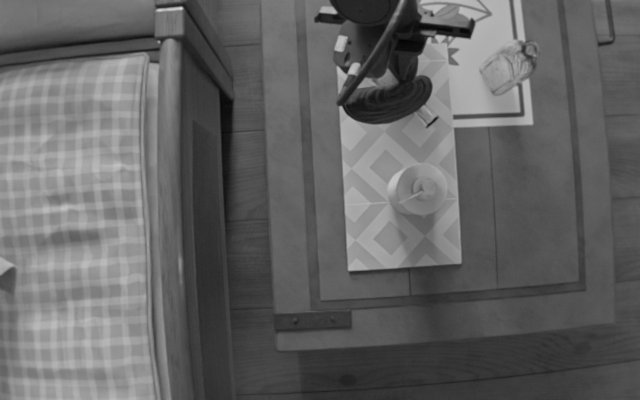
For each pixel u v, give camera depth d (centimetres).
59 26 109.6
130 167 101.3
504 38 100.4
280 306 99.0
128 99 101.1
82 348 97.8
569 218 99.3
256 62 155.9
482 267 99.0
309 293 99.0
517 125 99.9
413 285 98.9
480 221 99.3
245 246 154.2
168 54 91.5
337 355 153.2
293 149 100.0
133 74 101.9
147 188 106.6
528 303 99.0
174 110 89.7
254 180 154.8
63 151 99.0
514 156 99.7
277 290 99.1
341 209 99.4
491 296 99.0
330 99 100.0
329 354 153.2
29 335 97.9
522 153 99.7
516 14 100.6
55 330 98.3
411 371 153.1
